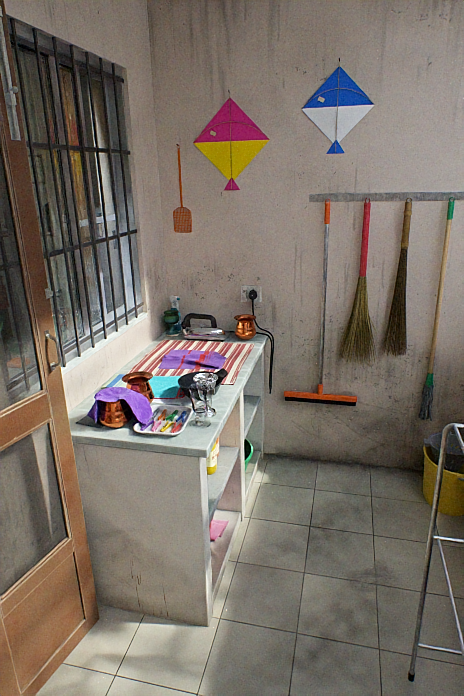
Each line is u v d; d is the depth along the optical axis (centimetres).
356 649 175.3
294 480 272.4
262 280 262.9
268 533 232.9
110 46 199.9
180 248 267.9
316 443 288.4
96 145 195.3
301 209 245.8
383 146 227.6
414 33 210.2
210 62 233.1
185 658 173.6
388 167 230.0
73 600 174.1
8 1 141.2
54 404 152.5
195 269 269.9
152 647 178.0
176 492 166.8
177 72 238.0
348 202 239.4
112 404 167.0
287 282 260.0
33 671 160.0
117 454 167.4
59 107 172.6
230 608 193.2
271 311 267.6
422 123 220.7
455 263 237.1
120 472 169.7
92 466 171.8
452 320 246.4
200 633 183.0
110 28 199.1
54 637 167.4
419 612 153.9
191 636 181.9
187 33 231.2
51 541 160.7
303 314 263.9
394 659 171.3
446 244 230.9
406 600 194.7
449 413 263.0
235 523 231.3
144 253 244.6
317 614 189.5
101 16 191.7
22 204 132.3
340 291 255.0
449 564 211.8
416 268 242.2
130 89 219.5
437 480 137.3
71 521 166.7
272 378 281.0
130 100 220.2
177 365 224.7
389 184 232.4
